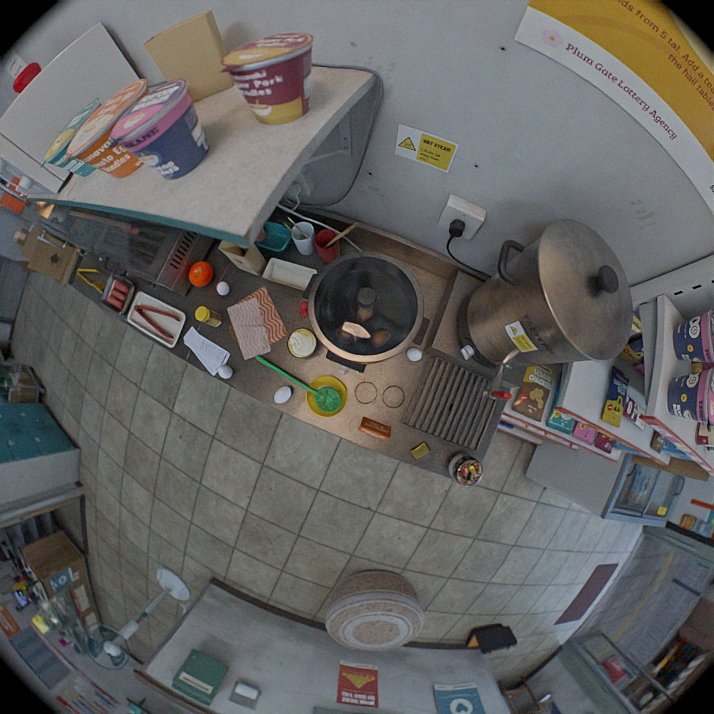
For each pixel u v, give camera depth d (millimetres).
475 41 144
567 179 287
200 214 223
